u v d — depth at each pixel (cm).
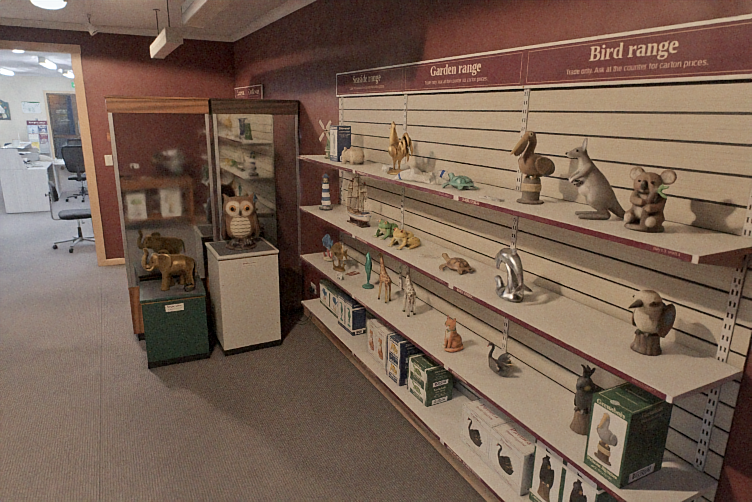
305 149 419.0
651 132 150.4
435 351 218.7
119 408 313.0
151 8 439.2
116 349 389.1
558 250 187.2
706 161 137.4
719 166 134.6
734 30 126.2
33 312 456.4
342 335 314.5
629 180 158.5
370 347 288.0
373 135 307.5
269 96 493.5
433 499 243.4
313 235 423.7
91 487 247.7
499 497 184.7
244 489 247.9
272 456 271.8
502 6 200.8
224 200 374.8
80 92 542.5
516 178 202.1
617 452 139.0
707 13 134.2
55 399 321.5
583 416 162.3
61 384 339.0
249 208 373.5
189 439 284.7
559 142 181.4
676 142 144.7
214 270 379.1
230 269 366.9
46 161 1000.3
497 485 189.8
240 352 385.8
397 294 286.1
